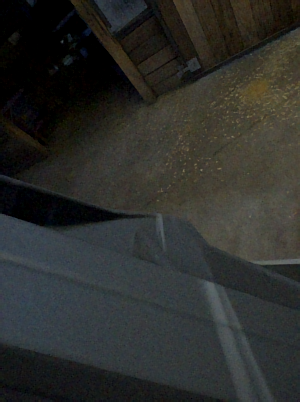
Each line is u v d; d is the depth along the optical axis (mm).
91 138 3388
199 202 1616
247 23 1958
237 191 1484
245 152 1612
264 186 1394
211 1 1865
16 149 4016
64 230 52
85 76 4876
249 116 1769
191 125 2140
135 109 3035
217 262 58
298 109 1544
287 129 1511
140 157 2357
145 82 2639
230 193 1507
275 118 1616
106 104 3785
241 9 1882
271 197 1332
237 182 1520
